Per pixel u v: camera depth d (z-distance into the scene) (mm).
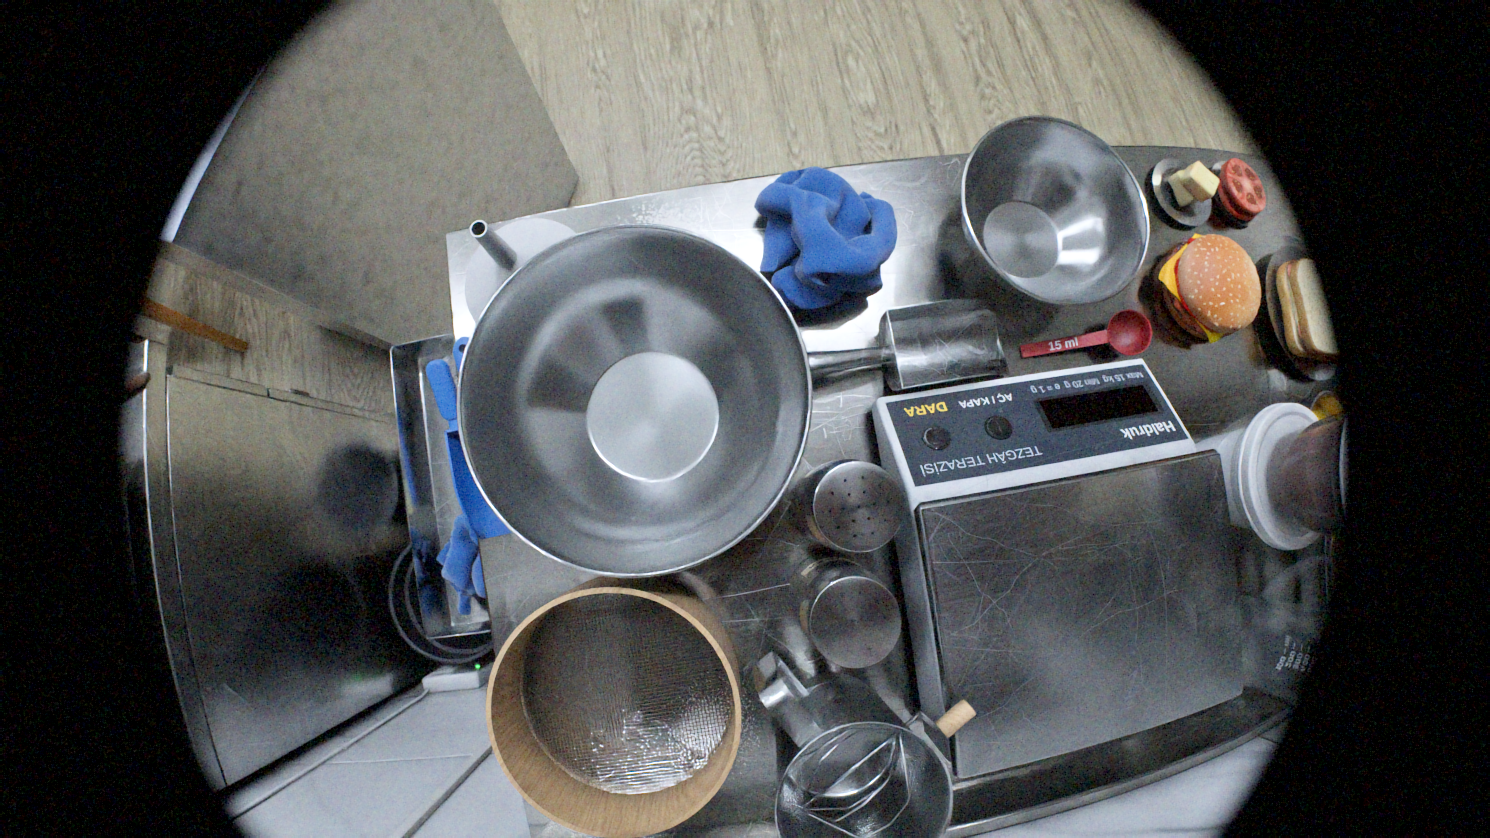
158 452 544
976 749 355
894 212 471
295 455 802
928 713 412
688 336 450
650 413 460
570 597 383
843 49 1385
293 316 1346
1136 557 362
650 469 458
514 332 401
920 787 364
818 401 461
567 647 450
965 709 335
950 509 364
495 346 391
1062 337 464
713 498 428
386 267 823
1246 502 363
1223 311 420
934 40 1387
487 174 986
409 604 994
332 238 694
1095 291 425
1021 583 361
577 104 1377
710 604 452
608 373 462
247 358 1340
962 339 463
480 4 764
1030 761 355
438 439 660
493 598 452
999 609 360
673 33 1389
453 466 427
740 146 1367
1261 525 356
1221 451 411
